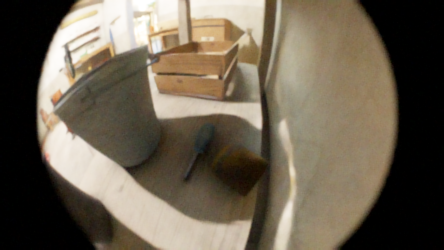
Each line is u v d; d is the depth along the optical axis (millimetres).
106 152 137
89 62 1475
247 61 939
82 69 1298
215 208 164
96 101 86
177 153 255
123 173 192
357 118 72
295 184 204
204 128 264
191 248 94
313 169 159
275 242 128
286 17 353
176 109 376
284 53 447
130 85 136
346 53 82
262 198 332
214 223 140
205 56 307
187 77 372
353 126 79
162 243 91
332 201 70
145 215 131
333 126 131
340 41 88
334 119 131
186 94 429
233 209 162
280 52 512
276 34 576
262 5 992
